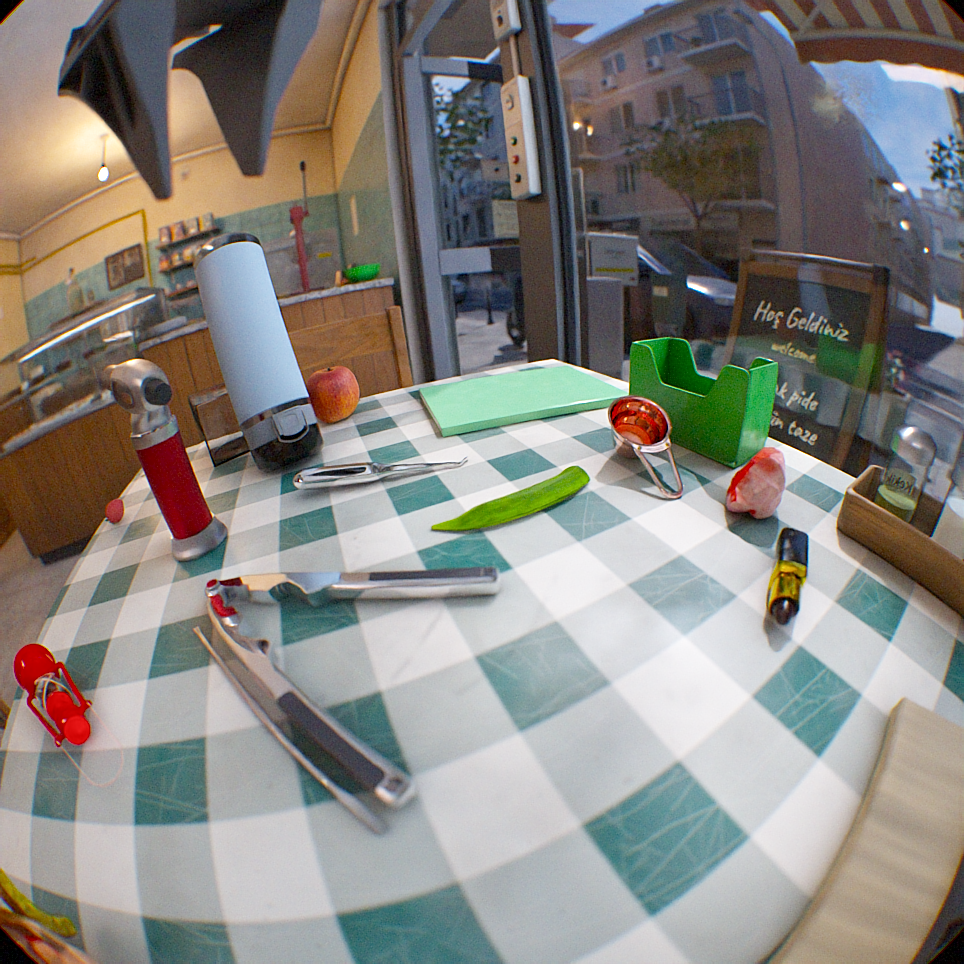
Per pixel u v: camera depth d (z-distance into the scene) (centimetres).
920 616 12.6
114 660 15.8
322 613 20.3
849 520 19.6
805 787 8.5
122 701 13.4
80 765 9.1
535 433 39.5
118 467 148.7
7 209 106.0
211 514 27.6
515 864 9.0
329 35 136.8
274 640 18.5
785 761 9.9
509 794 11.4
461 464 34.9
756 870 6.6
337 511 29.7
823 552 19.4
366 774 11.3
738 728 11.9
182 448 23.9
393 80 132.6
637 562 21.8
